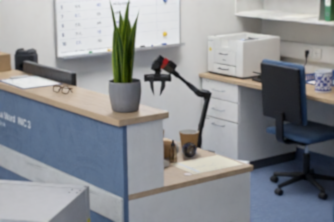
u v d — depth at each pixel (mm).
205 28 6733
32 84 4366
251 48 6426
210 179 3926
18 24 5731
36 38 5830
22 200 3259
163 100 6593
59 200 3252
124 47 3610
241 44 6377
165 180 3854
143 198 3703
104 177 3748
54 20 5886
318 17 6144
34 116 4229
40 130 4197
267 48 6528
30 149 4317
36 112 4205
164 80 4475
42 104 4140
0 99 4531
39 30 5835
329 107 6513
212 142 6753
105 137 3694
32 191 3371
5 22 5670
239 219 4083
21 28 5749
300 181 6340
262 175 6507
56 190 3379
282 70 5779
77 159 3928
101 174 3766
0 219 3059
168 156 4223
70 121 3933
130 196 3657
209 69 6733
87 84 6143
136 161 3646
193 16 6639
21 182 3495
